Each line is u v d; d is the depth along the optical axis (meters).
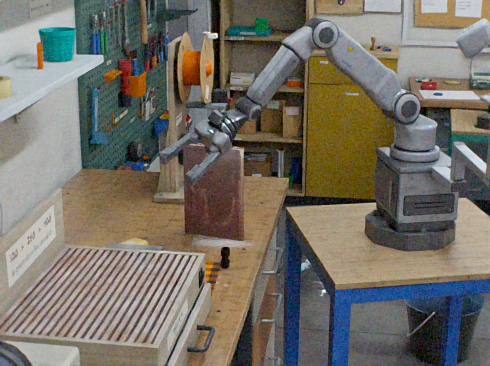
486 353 3.596
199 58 2.530
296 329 2.650
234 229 2.296
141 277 1.752
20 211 2.473
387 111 2.225
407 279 2.087
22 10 2.413
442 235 2.255
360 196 5.278
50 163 2.692
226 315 1.887
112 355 1.491
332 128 5.181
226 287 2.024
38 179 2.599
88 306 1.624
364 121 5.143
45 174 2.654
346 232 2.379
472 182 4.835
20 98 1.897
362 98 5.106
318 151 5.233
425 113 4.762
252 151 5.630
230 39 5.119
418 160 2.235
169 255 1.871
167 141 2.572
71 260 1.831
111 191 2.683
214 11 5.291
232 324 1.846
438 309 3.696
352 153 5.208
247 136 5.310
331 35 2.071
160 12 3.847
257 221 2.441
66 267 1.796
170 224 2.414
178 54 2.483
